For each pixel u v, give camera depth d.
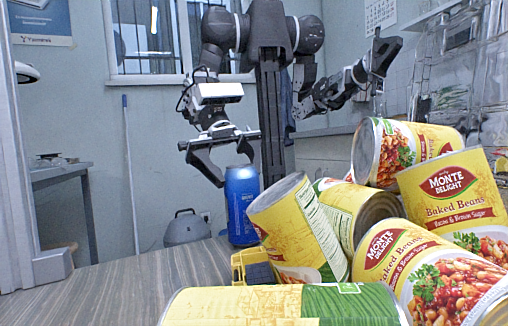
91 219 1.838
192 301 0.125
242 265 0.348
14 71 0.415
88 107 1.977
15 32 1.801
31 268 0.406
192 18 4.035
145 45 3.537
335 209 0.310
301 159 2.201
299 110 0.981
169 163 2.204
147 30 3.830
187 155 0.484
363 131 0.344
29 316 0.332
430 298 0.162
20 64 0.831
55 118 1.905
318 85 0.896
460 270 0.161
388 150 0.300
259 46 0.816
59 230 1.939
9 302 0.371
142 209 2.141
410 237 0.203
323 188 0.350
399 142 0.302
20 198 0.397
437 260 0.175
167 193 2.207
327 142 1.858
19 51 1.816
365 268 0.218
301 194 0.270
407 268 0.184
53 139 1.905
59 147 1.920
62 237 1.948
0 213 0.389
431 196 0.240
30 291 0.397
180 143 0.477
